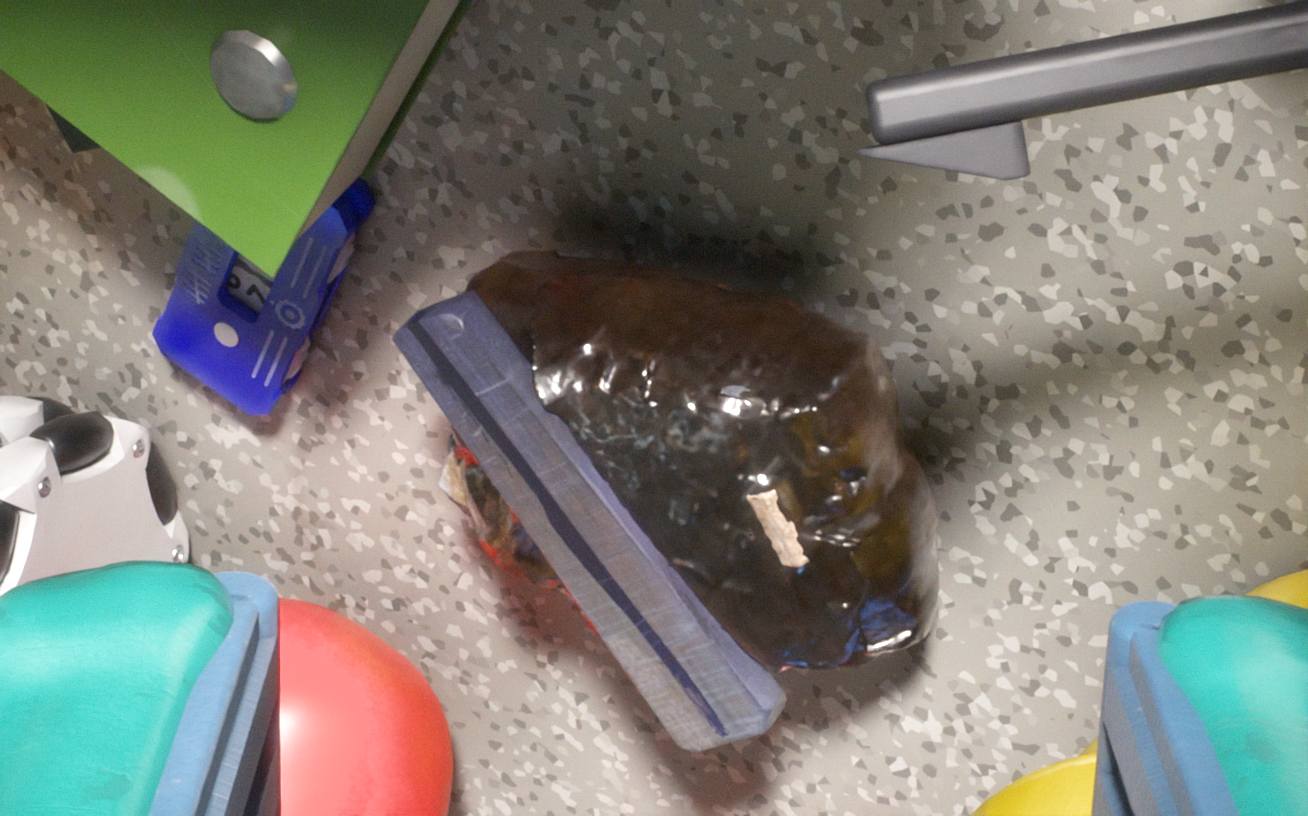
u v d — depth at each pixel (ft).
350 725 1.786
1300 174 1.448
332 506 1.888
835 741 1.805
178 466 1.932
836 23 1.518
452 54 1.640
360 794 1.788
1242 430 1.547
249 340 1.791
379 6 1.390
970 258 1.562
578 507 1.596
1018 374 1.590
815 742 1.813
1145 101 1.463
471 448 1.607
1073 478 1.613
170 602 0.475
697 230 1.632
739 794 1.869
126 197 1.815
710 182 1.610
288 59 1.434
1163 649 0.480
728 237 1.626
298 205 1.484
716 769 1.866
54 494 1.819
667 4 1.557
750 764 1.849
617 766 1.905
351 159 1.510
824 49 1.530
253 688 0.475
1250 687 0.463
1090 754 1.409
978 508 1.654
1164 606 0.495
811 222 1.595
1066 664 1.689
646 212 1.641
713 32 1.554
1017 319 1.570
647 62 1.584
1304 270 1.477
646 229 1.648
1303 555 1.574
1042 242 1.536
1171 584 1.624
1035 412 1.599
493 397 1.578
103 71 1.493
